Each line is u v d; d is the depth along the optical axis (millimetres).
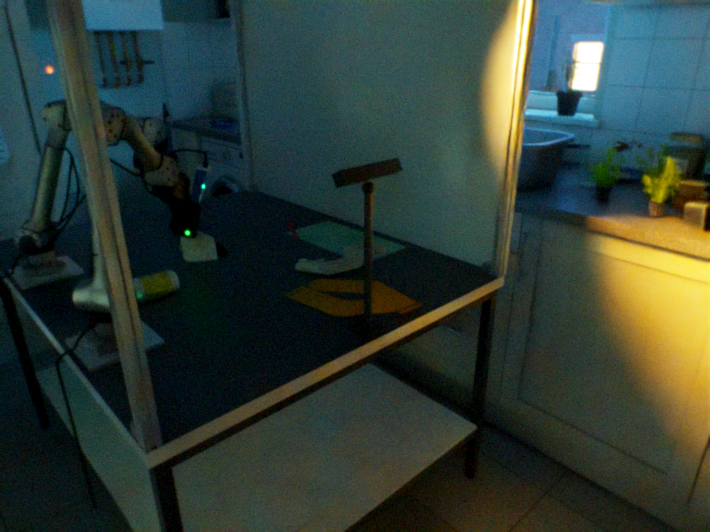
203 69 3195
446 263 1569
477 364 1604
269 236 1791
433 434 1640
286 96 1999
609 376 1549
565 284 1573
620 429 1570
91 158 665
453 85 1444
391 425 1679
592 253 1485
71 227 1885
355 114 1754
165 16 2968
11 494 1718
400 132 1630
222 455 1560
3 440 1951
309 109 1921
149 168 1220
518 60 1264
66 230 1855
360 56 1666
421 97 1535
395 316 1268
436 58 1460
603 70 1884
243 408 963
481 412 1669
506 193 1380
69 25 613
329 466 1518
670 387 1427
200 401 972
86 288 1088
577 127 1999
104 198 696
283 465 1522
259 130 2195
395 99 1609
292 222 1885
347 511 1373
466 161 1480
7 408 2121
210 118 3270
